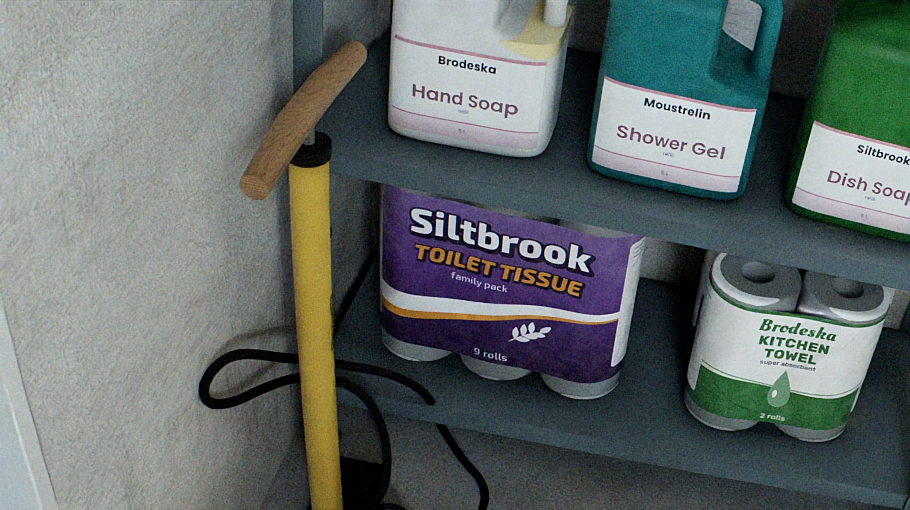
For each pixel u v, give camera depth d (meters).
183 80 0.907
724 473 1.489
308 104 0.955
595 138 1.239
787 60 1.505
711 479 1.610
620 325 1.433
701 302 1.564
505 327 1.410
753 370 1.450
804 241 1.277
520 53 1.164
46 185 0.710
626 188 1.262
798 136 1.290
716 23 1.147
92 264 0.808
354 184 1.516
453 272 1.362
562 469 1.548
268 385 1.202
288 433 1.428
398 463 1.473
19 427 0.723
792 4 1.454
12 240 0.677
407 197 1.292
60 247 0.750
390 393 1.403
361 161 1.177
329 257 1.084
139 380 0.938
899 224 1.307
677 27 1.148
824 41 1.216
